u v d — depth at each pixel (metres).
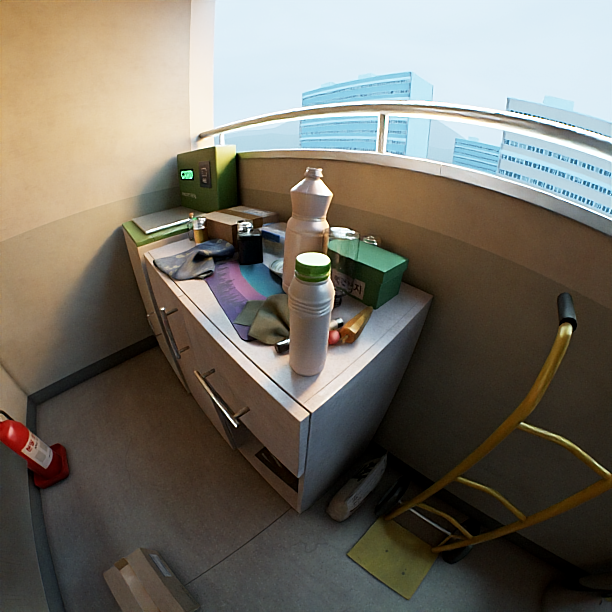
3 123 0.434
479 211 0.415
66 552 0.429
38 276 0.833
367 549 0.635
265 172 0.837
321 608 0.455
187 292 0.541
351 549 0.640
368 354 0.395
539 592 0.319
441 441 0.695
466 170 0.392
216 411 0.782
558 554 0.366
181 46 0.805
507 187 0.345
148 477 0.824
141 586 0.374
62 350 1.045
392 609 0.429
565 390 0.358
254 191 0.924
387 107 0.492
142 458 0.895
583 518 0.309
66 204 0.828
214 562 0.576
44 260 0.835
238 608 0.440
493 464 0.554
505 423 0.314
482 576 0.455
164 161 1.114
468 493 0.658
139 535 0.597
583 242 0.271
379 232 0.620
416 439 0.781
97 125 0.764
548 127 0.265
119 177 0.977
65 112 0.621
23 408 0.805
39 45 0.368
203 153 0.892
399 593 0.472
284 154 0.725
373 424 0.755
